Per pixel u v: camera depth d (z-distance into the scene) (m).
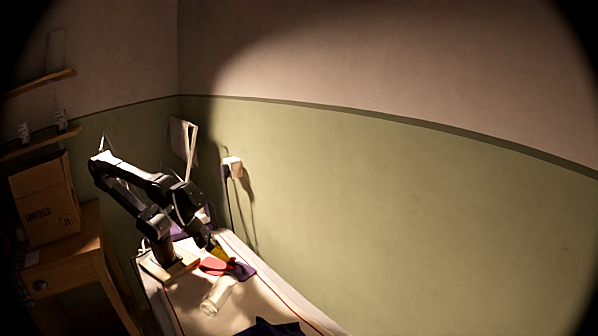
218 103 1.040
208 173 1.328
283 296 0.717
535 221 0.296
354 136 0.549
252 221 1.039
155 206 0.794
